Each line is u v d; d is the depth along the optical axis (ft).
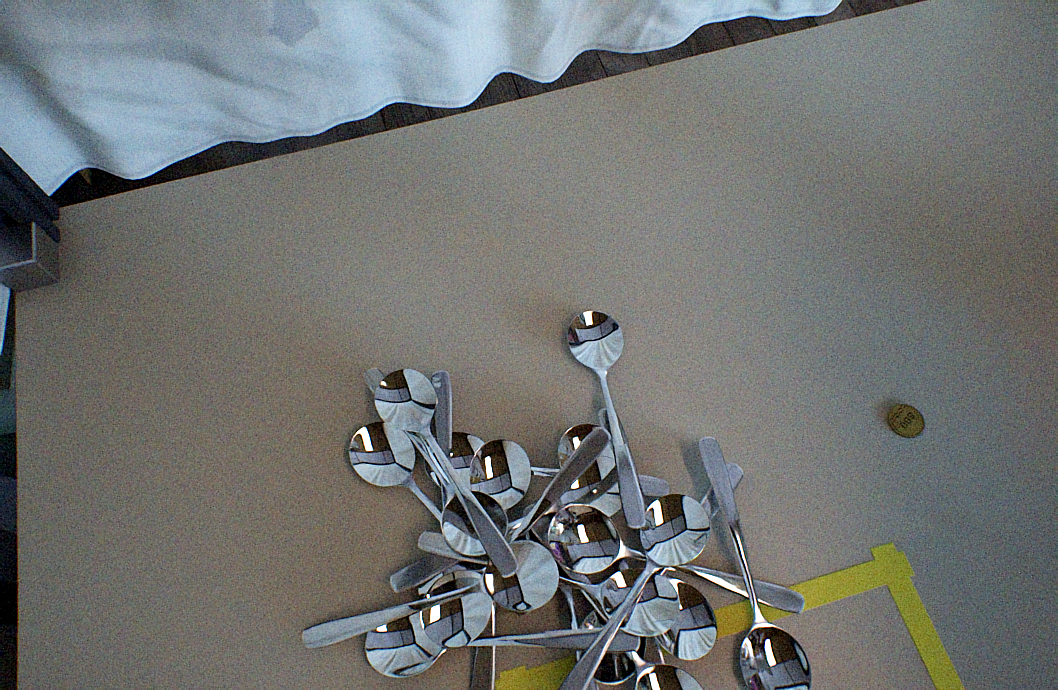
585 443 1.639
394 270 2.056
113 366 1.955
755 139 2.210
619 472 1.714
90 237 2.125
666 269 2.035
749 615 1.660
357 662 1.642
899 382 1.881
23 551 1.761
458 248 2.081
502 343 1.954
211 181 2.196
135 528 1.777
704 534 1.664
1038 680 1.593
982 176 2.135
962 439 1.816
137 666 1.650
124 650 1.664
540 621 1.666
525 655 1.638
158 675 1.641
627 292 2.009
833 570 1.696
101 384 1.935
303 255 2.083
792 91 2.282
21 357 1.973
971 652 1.618
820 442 1.821
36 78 1.865
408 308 2.005
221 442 1.861
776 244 2.059
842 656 1.622
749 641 1.619
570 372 1.915
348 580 1.714
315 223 2.127
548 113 2.273
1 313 2.007
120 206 2.167
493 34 2.201
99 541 1.767
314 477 1.817
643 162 2.187
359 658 1.645
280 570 1.728
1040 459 1.790
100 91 1.926
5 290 2.039
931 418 1.840
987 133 2.198
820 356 1.916
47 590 1.723
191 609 1.697
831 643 1.633
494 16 2.148
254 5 1.842
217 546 1.754
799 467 1.797
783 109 2.254
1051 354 1.902
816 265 2.027
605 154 2.203
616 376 1.907
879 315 1.960
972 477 1.776
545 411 1.872
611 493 1.729
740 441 1.827
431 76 2.186
